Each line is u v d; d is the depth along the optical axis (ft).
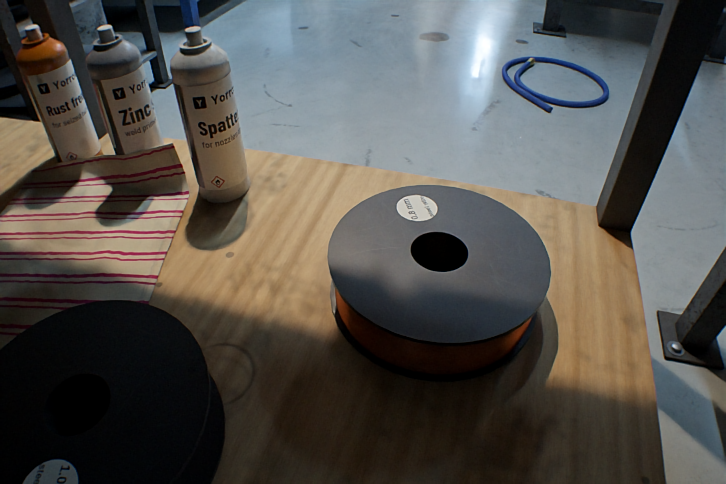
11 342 1.190
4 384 1.094
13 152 2.281
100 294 1.553
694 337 1.935
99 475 0.937
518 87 3.853
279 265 1.654
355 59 4.406
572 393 1.266
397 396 1.282
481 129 3.428
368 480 1.113
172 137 3.429
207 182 1.854
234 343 1.417
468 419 1.225
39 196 1.978
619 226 1.746
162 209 1.876
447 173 3.023
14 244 1.746
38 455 0.963
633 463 1.107
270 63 4.385
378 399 1.277
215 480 1.111
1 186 2.056
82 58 2.098
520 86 3.905
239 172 1.879
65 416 1.139
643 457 1.116
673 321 2.099
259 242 1.741
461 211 1.567
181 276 1.620
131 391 1.092
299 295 1.554
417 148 3.242
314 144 3.298
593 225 1.782
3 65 3.846
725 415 1.755
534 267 1.376
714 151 3.244
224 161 1.801
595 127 3.469
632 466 1.101
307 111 3.655
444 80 4.047
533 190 2.887
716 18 1.206
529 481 1.094
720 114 3.686
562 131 3.416
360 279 1.355
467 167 3.071
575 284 1.563
